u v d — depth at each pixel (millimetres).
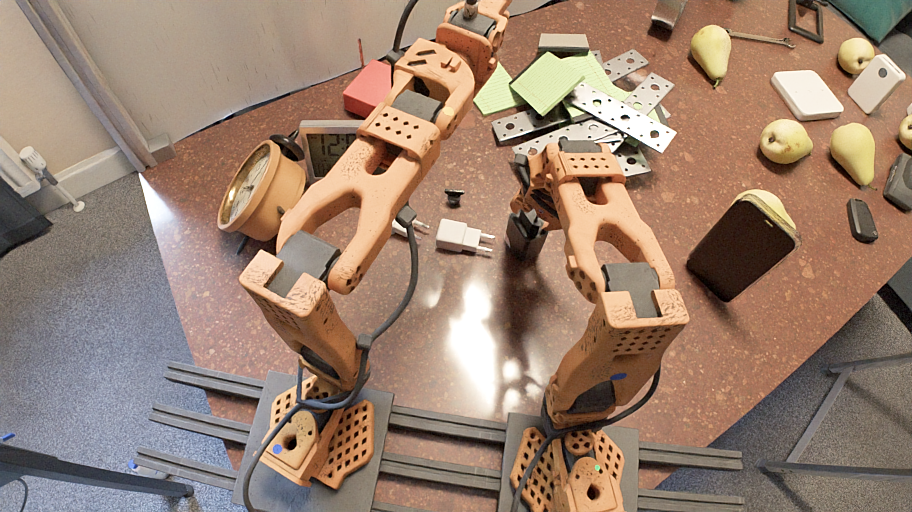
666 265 300
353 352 347
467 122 707
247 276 274
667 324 268
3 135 1174
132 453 1104
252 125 695
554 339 551
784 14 901
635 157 648
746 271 519
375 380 522
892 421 1186
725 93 765
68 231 1405
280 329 331
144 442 1120
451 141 688
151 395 1178
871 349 1293
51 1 423
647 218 636
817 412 1127
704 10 882
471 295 575
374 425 474
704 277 581
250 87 688
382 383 521
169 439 1128
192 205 624
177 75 603
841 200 667
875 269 610
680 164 684
